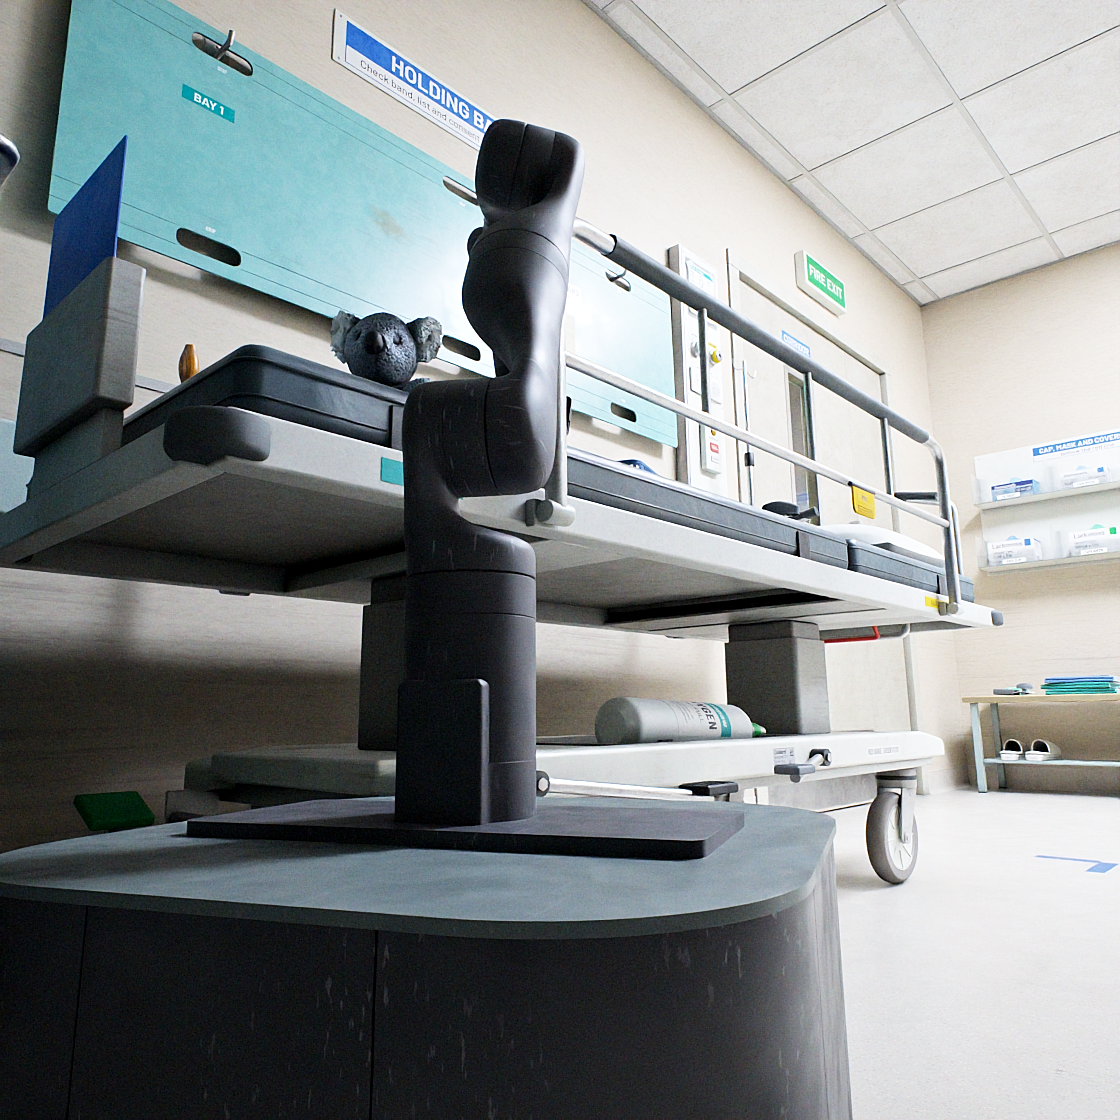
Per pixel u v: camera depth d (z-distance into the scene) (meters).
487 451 0.585
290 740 1.574
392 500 0.826
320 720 1.625
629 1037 0.315
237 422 0.684
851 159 3.416
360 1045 0.327
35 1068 0.378
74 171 1.397
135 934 0.372
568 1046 0.311
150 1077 0.357
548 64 2.465
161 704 1.414
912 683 3.800
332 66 1.877
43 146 1.405
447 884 0.388
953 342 4.505
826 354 3.680
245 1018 0.346
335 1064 0.329
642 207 2.727
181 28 1.583
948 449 4.445
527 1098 0.308
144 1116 0.354
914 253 4.122
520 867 0.429
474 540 0.567
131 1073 0.360
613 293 2.481
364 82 1.938
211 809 1.227
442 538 0.568
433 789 0.537
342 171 1.811
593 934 0.316
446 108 2.118
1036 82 3.008
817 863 0.432
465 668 0.549
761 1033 0.341
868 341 4.013
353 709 1.681
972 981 1.143
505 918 0.321
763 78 2.969
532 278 0.690
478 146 2.186
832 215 3.800
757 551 1.304
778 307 3.398
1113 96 3.081
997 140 3.312
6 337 1.324
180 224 1.519
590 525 1.018
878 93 3.054
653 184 2.796
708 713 1.482
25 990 0.388
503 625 0.563
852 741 1.595
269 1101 0.336
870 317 4.077
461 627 0.555
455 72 2.168
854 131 3.253
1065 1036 0.947
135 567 1.258
